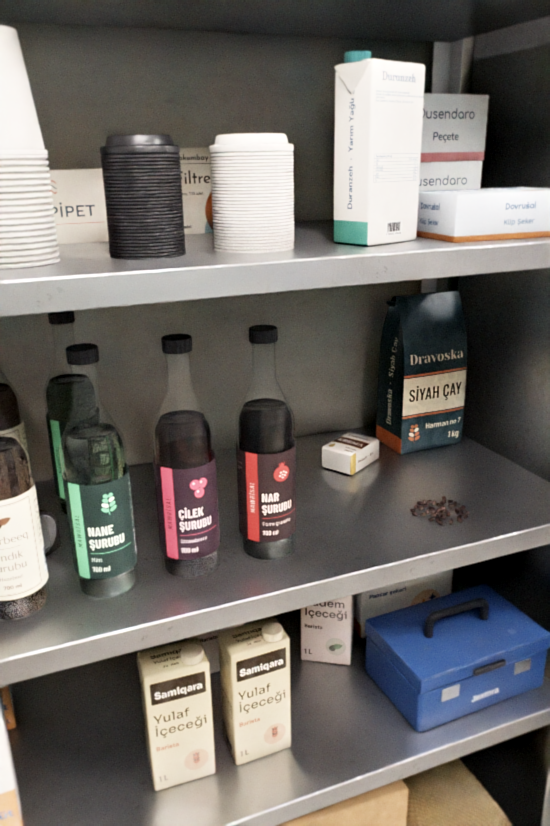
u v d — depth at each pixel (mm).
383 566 883
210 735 973
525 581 1256
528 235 856
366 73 748
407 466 1167
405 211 828
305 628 1198
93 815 939
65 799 963
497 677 1095
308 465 1179
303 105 1129
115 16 914
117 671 1205
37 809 949
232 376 1229
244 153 738
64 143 1016
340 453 1134
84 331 1110
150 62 1026
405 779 1293
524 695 1133
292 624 1318
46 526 903
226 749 1040
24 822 931
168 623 789
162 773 965
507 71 1120
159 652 953
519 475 1126
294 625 1315
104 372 1142
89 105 1013
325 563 891
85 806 952
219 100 1078
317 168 1170
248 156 739
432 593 1291
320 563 891
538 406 1162
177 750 961
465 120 1006
